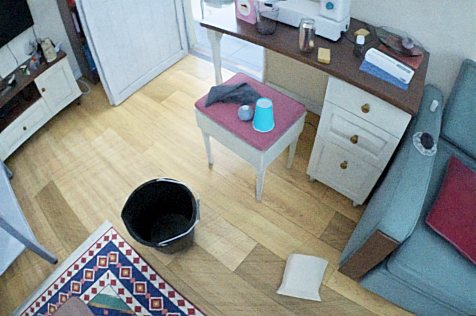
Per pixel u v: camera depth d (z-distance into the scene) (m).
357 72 0.917
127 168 1.636
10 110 1.614
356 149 1.101
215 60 1.378
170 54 2.263
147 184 1.242
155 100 2.037
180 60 2.380
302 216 1.382
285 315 1.049
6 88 1.517
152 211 1.343
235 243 1.308
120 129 1.859
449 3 0.824
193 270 1.221
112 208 1.452
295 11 1.081
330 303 1.062
